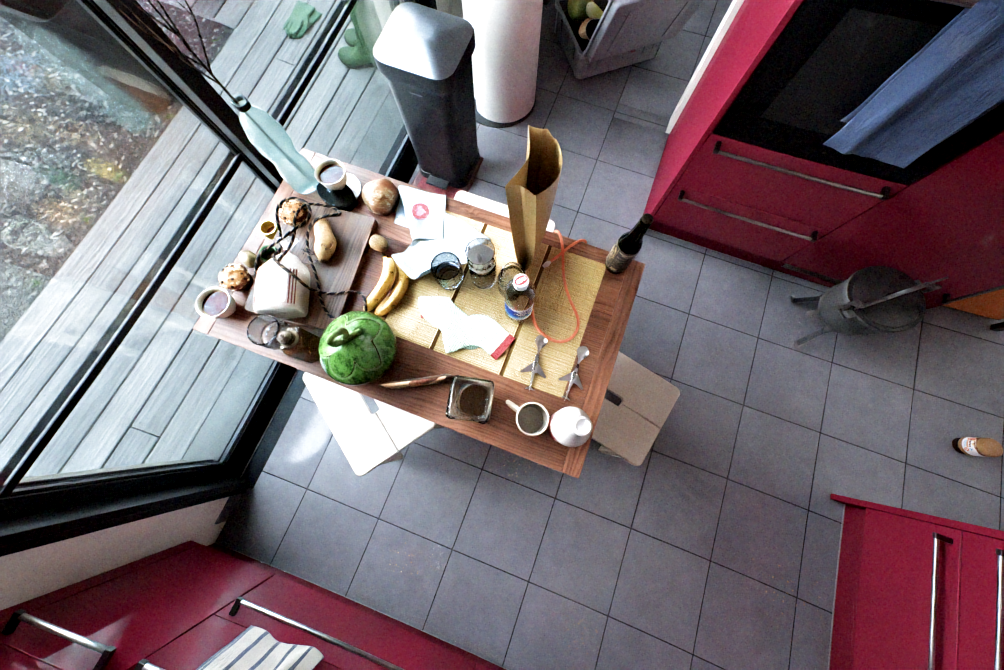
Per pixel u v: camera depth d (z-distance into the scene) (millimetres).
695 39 2207
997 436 1679
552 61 2167
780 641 1487
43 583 999
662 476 1625
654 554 1552
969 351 1768
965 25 797
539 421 928
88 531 1038
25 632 896
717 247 1848
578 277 1025
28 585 968
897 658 1229
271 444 1645
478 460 1637
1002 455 1662
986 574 1102
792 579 1536
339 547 1552
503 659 1462
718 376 1732
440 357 971
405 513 1584
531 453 915
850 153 1087
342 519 1577
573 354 973
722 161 1322
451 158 1733
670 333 1780
